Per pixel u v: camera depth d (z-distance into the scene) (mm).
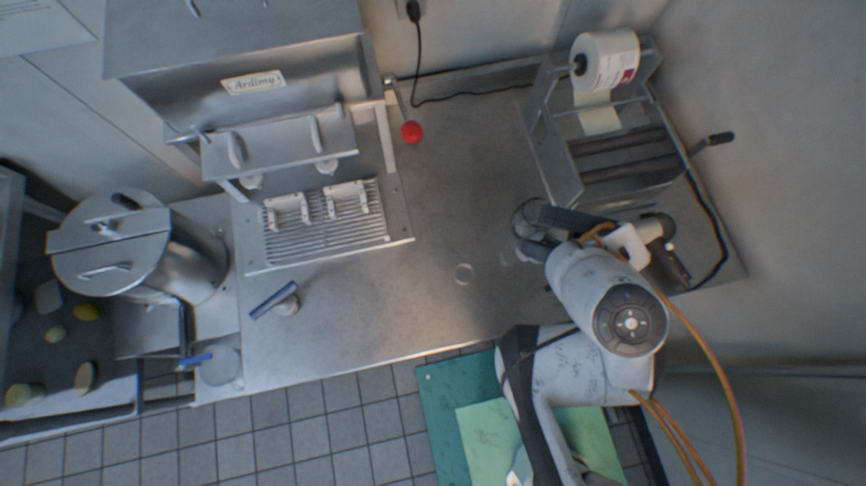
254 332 872
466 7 875
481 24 931
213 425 1630
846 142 680
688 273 859
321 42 553
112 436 1620
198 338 1140
